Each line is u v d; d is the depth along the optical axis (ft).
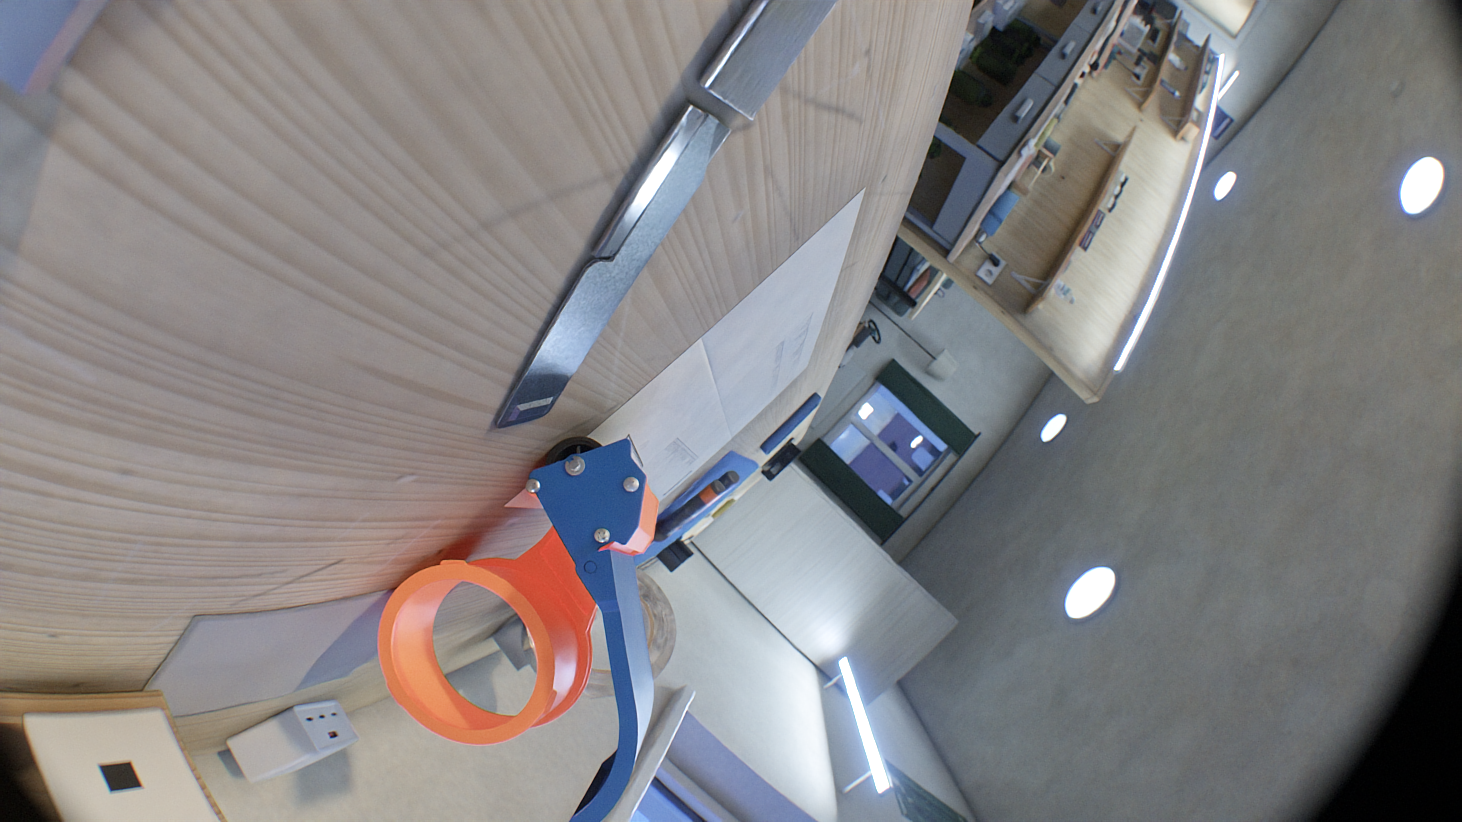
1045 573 7.499
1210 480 4.587
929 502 16.877
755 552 6.423
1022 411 17.276
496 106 0.215
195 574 0.223
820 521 6.415
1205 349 7.019
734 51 0.284
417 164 0.205
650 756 1.741
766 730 2.962
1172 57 6.599
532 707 0.406
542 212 0.288
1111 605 4.880
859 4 0.358
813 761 2.862
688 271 0.483
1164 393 7.861
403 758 0.956
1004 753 4.003
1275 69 6.971
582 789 1.361
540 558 0.621
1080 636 4.961
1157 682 2.791
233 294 0.166
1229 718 1.387
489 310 0.313
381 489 0.353
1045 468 11.644
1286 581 1.911
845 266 0.970
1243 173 8.472
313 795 0.586
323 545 0.337
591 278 0.362
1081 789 2.324
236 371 0.187
